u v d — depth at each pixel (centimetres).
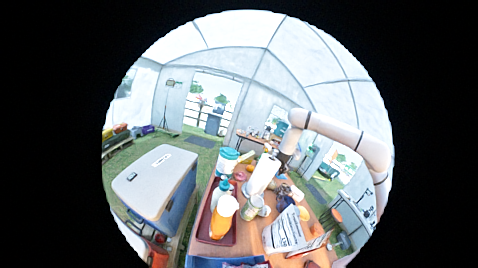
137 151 95.0
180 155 55.4
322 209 155.3
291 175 270.3
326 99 153.8
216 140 295.6
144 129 136.6
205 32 58.3
